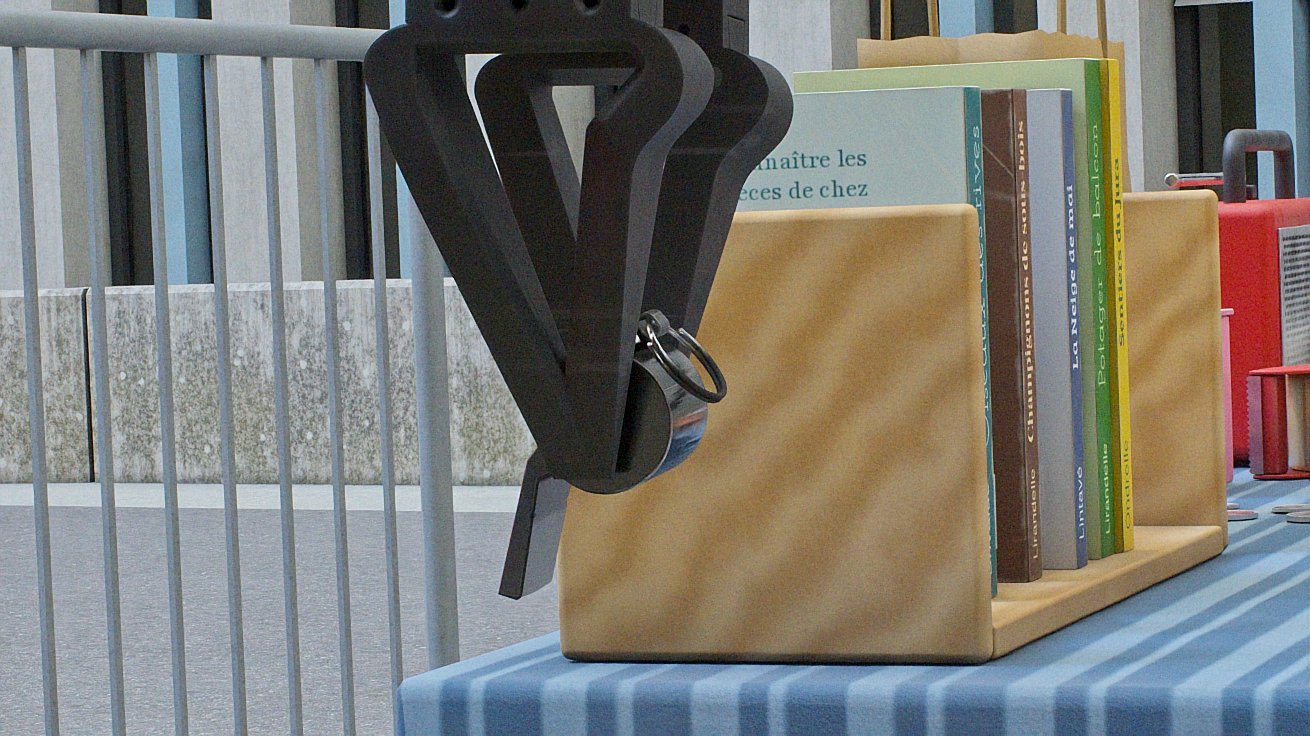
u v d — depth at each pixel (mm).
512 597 653
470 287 628
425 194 622
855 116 1311
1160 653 1252
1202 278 1554
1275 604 1376
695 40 666
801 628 1253
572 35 611
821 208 1318
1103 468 1444
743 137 662
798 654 1254
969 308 1226
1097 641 1289
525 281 631
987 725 1185
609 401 630
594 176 616
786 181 1322
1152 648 1265
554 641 1351
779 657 1257
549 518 657
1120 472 1458
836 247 1240
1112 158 1452
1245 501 1815
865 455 1241
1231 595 1413
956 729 1189
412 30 618
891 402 1237
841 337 1241
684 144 664
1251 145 2070
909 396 1234
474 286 627
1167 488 1566
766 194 1325
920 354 1232
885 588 1242
